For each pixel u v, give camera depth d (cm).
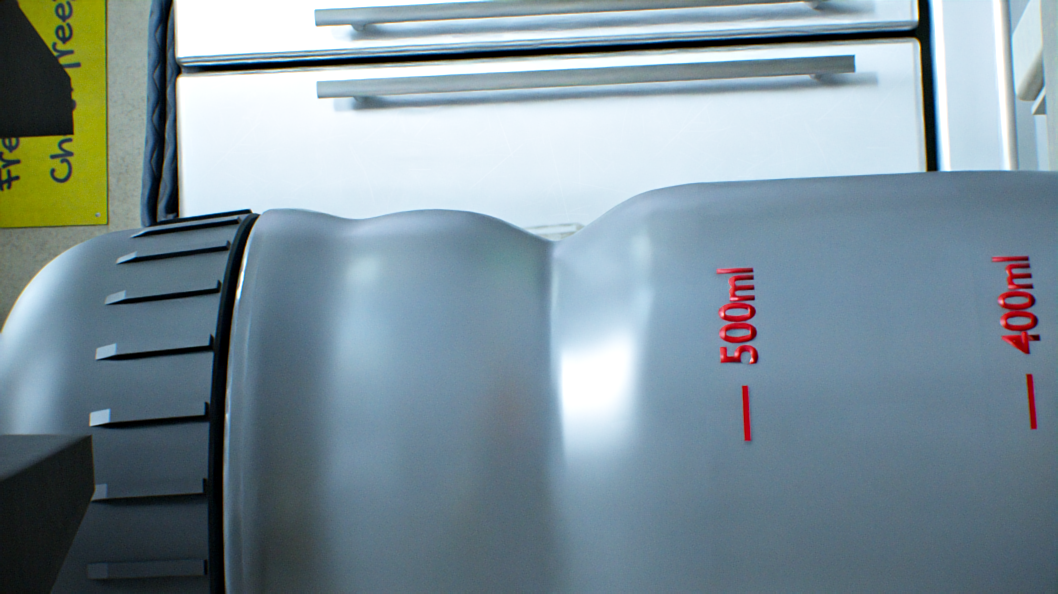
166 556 26.2
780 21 372.3
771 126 370.8
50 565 6.9
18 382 27.2
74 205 461.9
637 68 366.8
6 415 27.1
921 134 369.7
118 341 27.2
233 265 28.0
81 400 26.8
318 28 376.6
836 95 370.7
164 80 406.7
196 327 27.1
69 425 26.7
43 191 462.5
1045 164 367.8
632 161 371.6
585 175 371.9
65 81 7.3
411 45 375.5
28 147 463.5
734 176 370.5
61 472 7.1
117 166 462.6
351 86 369.1
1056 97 101.6
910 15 371.2
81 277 28.1
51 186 462.5
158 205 402.7
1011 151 362.1
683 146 371.4
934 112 374.0
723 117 371.4
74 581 26.4
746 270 26.9
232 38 377.3
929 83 378.2
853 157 369.6
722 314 26.6
